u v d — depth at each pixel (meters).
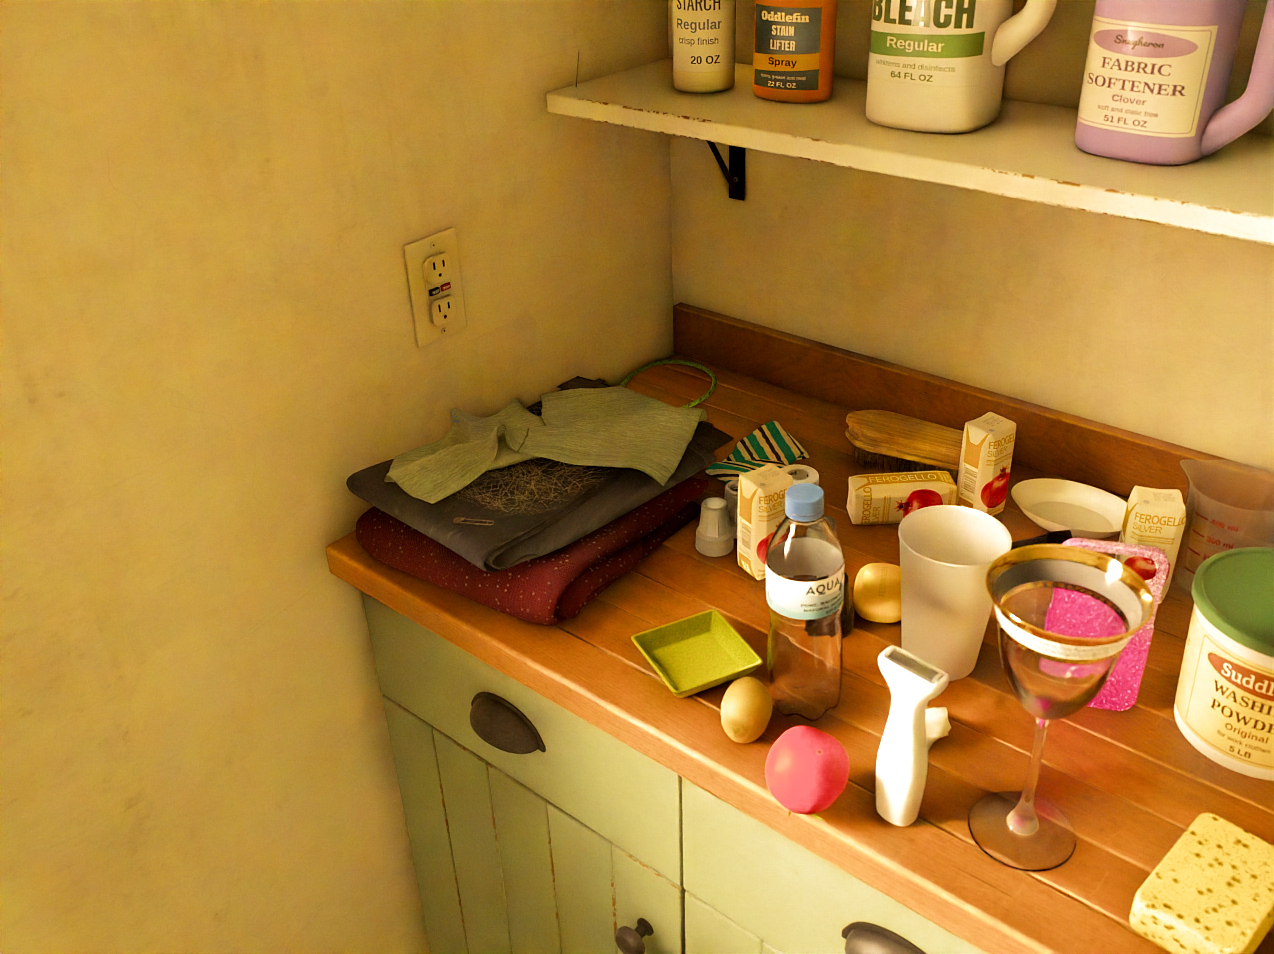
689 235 1.504
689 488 1.224
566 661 1.037
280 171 1.051
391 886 1.500
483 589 1.081
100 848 1.132
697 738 0.949
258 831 1.288
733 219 1.447
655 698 0.992
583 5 1.274
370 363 1.202
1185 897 0.765
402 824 1.477
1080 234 1.170
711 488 1.280
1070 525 1.188
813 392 1.451
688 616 1.087
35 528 0.979
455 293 1.255
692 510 1.218
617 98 1.215
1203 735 0.907
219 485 1.107
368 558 1.186
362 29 1.071
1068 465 1.263
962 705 0.972
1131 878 0.816
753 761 0.925
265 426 1.126
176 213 0.988
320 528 1.220
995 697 0.979
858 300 1.376
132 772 1.133
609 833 1.122
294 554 1.204
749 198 1.418
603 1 1.295
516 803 1.221
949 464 1.243
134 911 1.189
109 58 0.906
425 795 1.361
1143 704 0.965
